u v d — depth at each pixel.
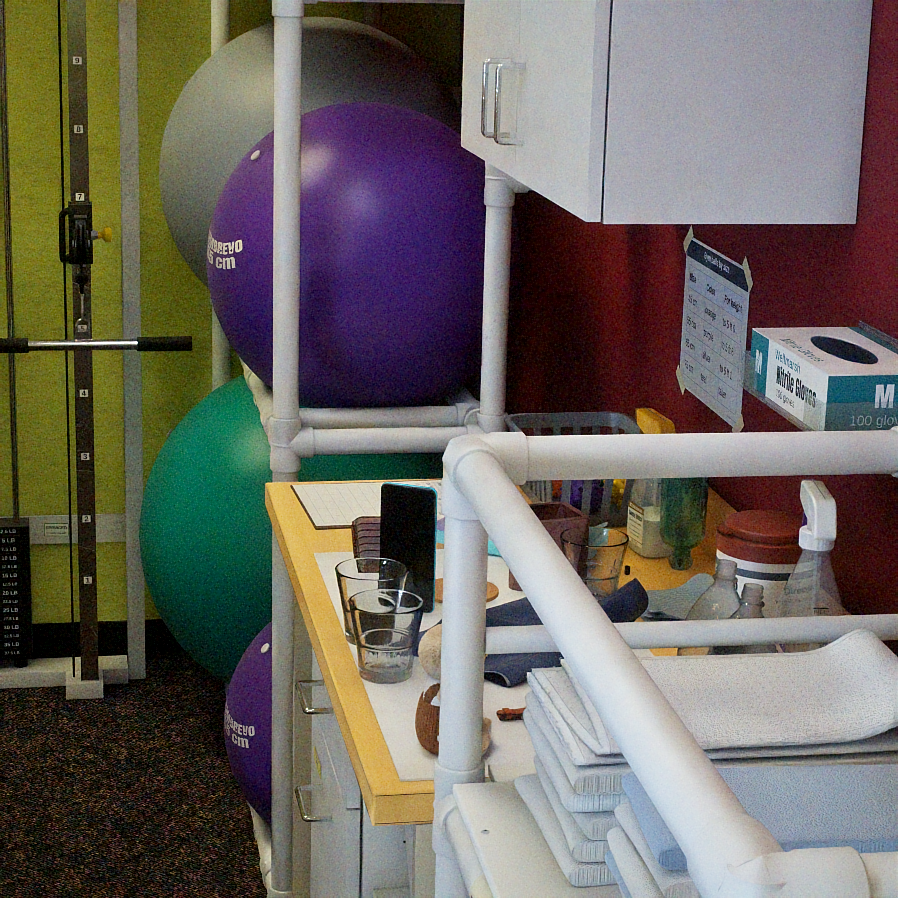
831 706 1.795
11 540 4.617
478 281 3.355
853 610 2.360
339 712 2.272
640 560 2.784
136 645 4.752
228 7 4.463
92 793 4.155
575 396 3.655
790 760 1.739
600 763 1.708
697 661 1.903
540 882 1.742
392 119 3.391
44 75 4.520
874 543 2.294
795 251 2.525
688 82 2.246
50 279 4.637
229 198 3.410
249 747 3.599
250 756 3.600
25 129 4.542
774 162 2.288
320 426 3.406
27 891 3.733
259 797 3.623
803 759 1.742
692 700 1.803
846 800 1.607
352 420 3.413
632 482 2.908
